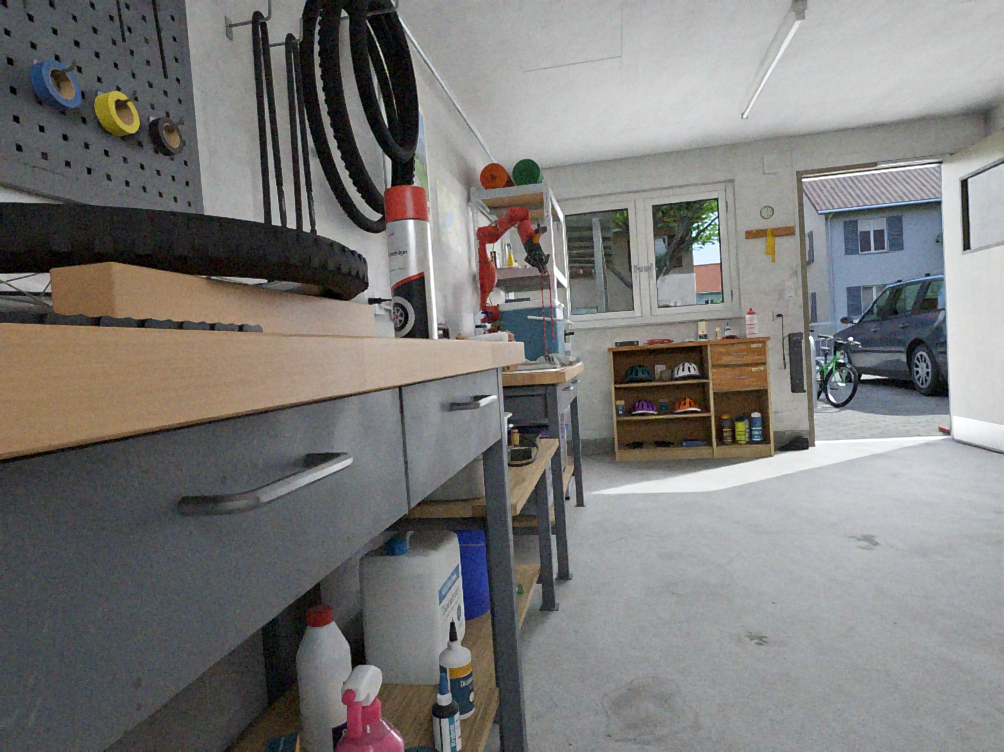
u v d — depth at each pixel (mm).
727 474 3970
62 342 203
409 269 925
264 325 518
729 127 4317
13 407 186
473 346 784
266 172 1338
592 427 5015
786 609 1966
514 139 4251
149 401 239
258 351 314
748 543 2619
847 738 1325
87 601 254
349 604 1792
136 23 1073
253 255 450
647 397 4907
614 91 3568
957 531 2584
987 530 2571
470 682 1119
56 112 905
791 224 4654
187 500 309
